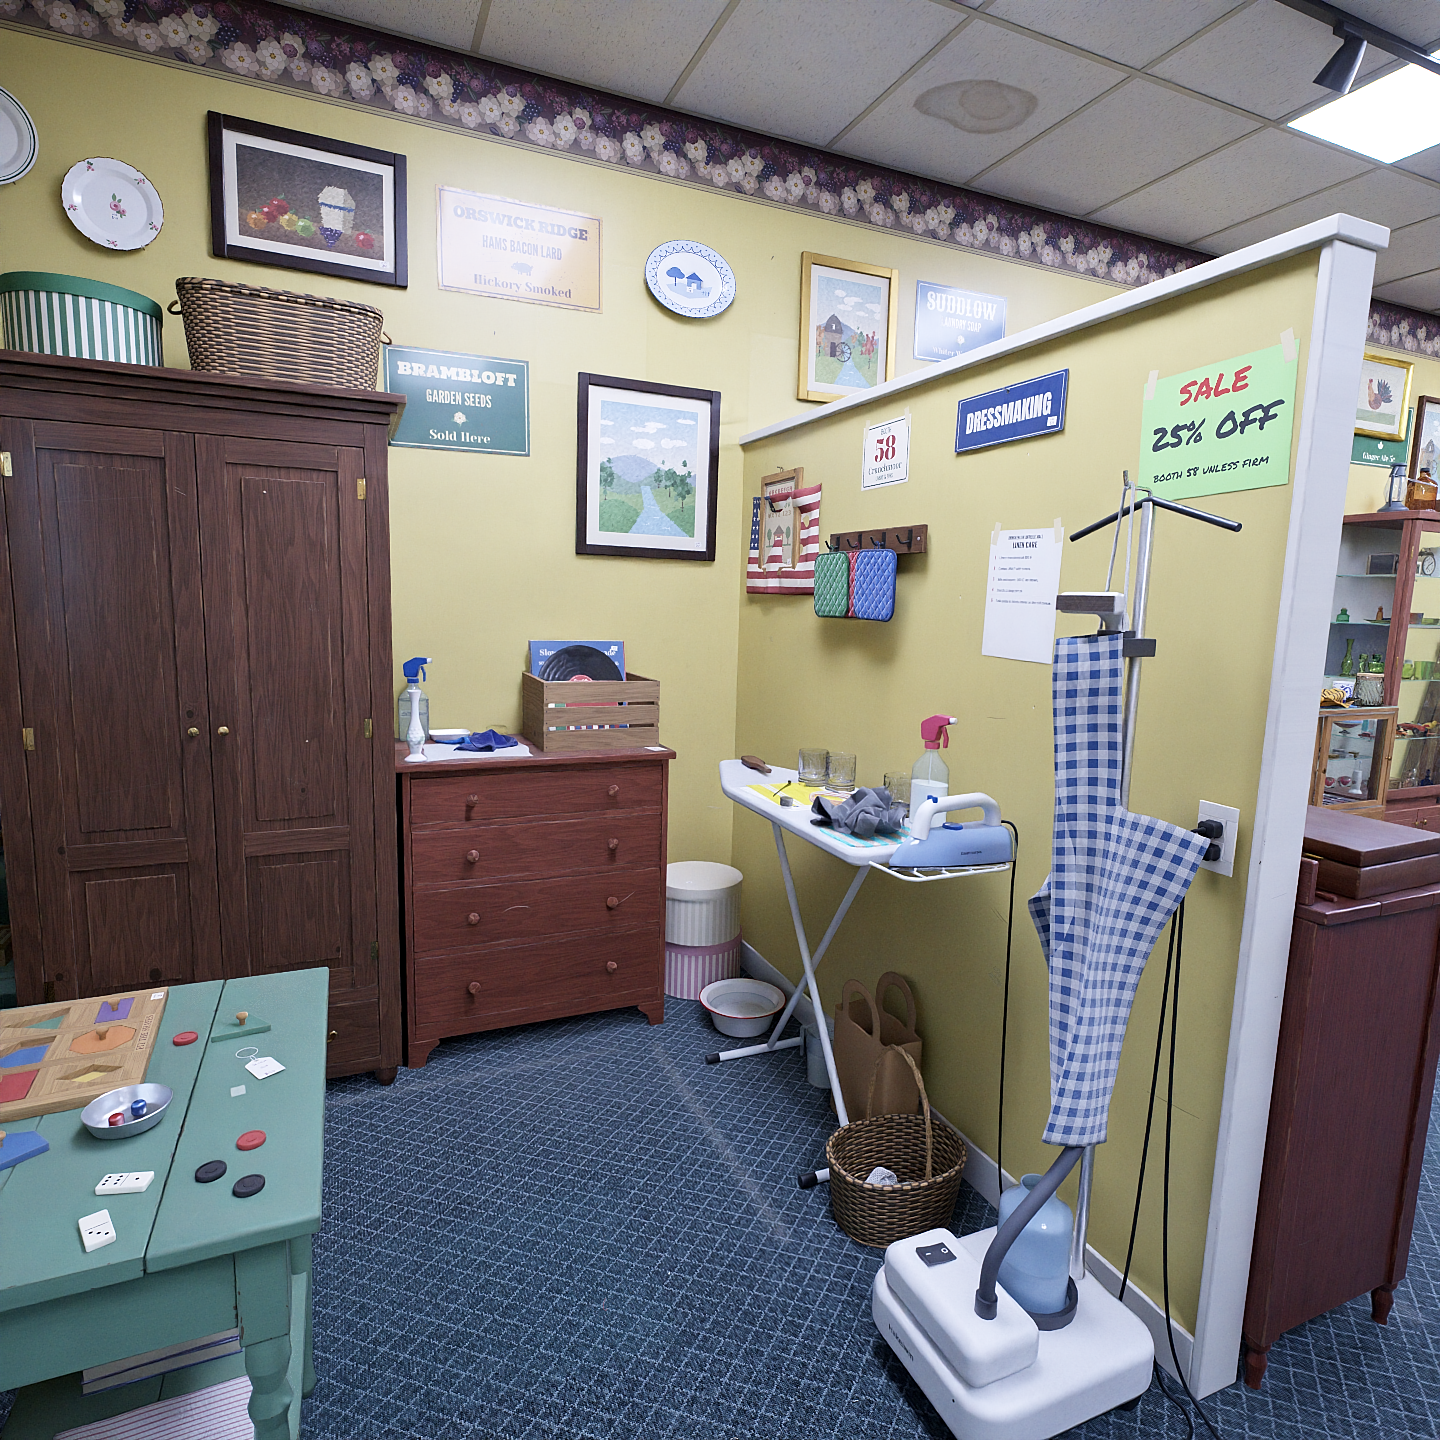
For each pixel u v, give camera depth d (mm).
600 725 2890
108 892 2066
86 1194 903
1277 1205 1484
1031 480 1836
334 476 2141
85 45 2242
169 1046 1195
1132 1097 1643
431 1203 1954
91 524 1954
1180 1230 1555
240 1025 1239
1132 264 3724
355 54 2483
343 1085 2405
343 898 2286
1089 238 3614
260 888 2199
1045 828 1828
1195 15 2342
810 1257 1827
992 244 3428
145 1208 885
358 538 2176
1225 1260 1495
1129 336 1599
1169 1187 1573
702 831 3272
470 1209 1939
